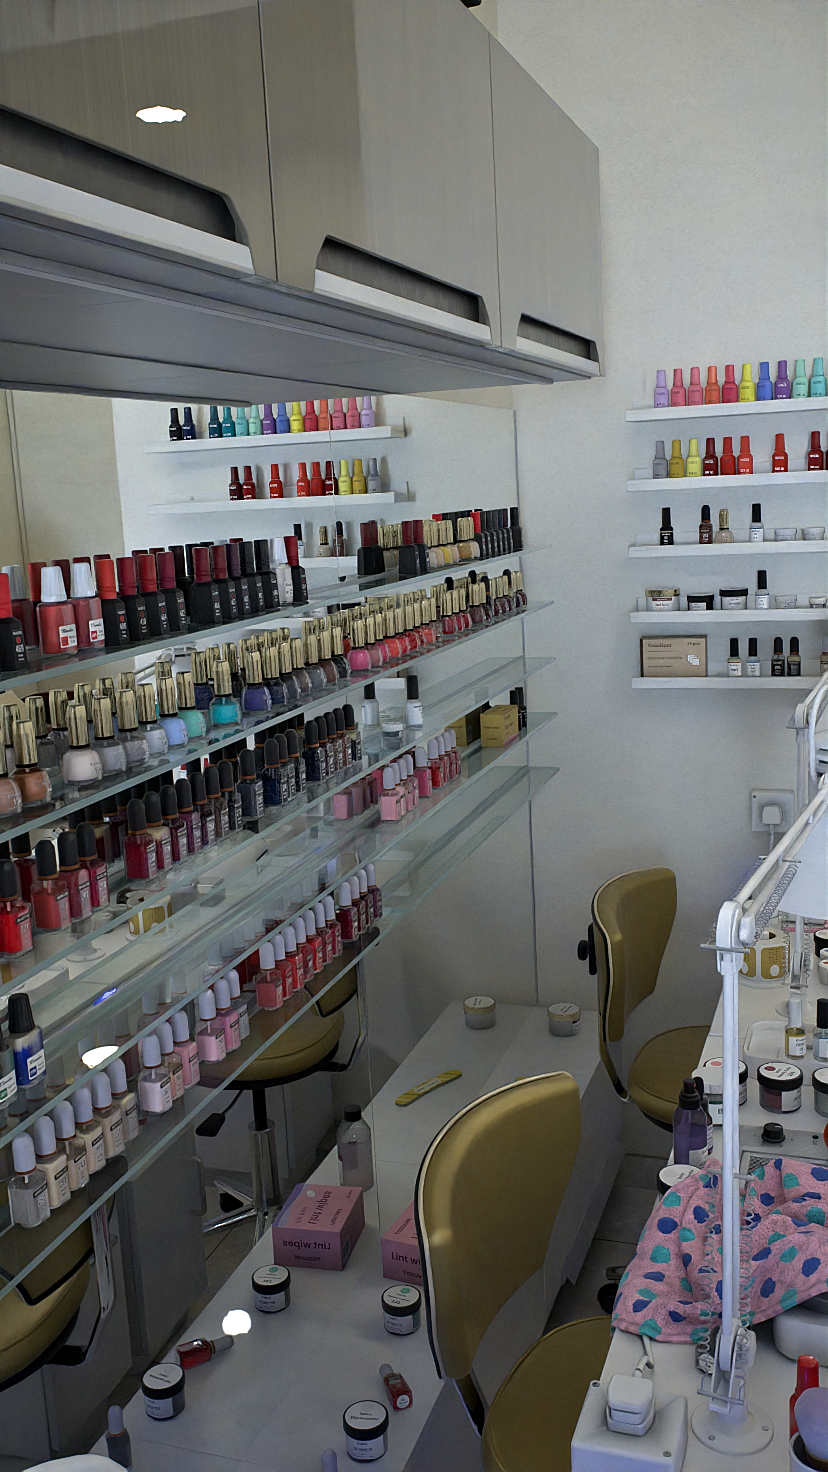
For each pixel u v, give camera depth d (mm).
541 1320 2257
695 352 2629
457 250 1327
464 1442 1844
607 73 2585
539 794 2906
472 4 1360
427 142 1238
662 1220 1385
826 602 2585
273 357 1446
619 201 2622
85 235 739
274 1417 1701
